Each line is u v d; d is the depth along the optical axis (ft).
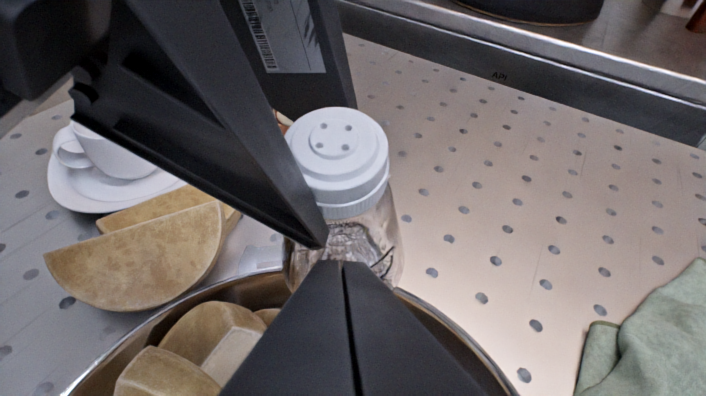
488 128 1.825
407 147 1.667
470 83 2.126
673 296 1.202
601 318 1.153
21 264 1.118
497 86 2.127
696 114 2.018
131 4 0.175
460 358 0.887
